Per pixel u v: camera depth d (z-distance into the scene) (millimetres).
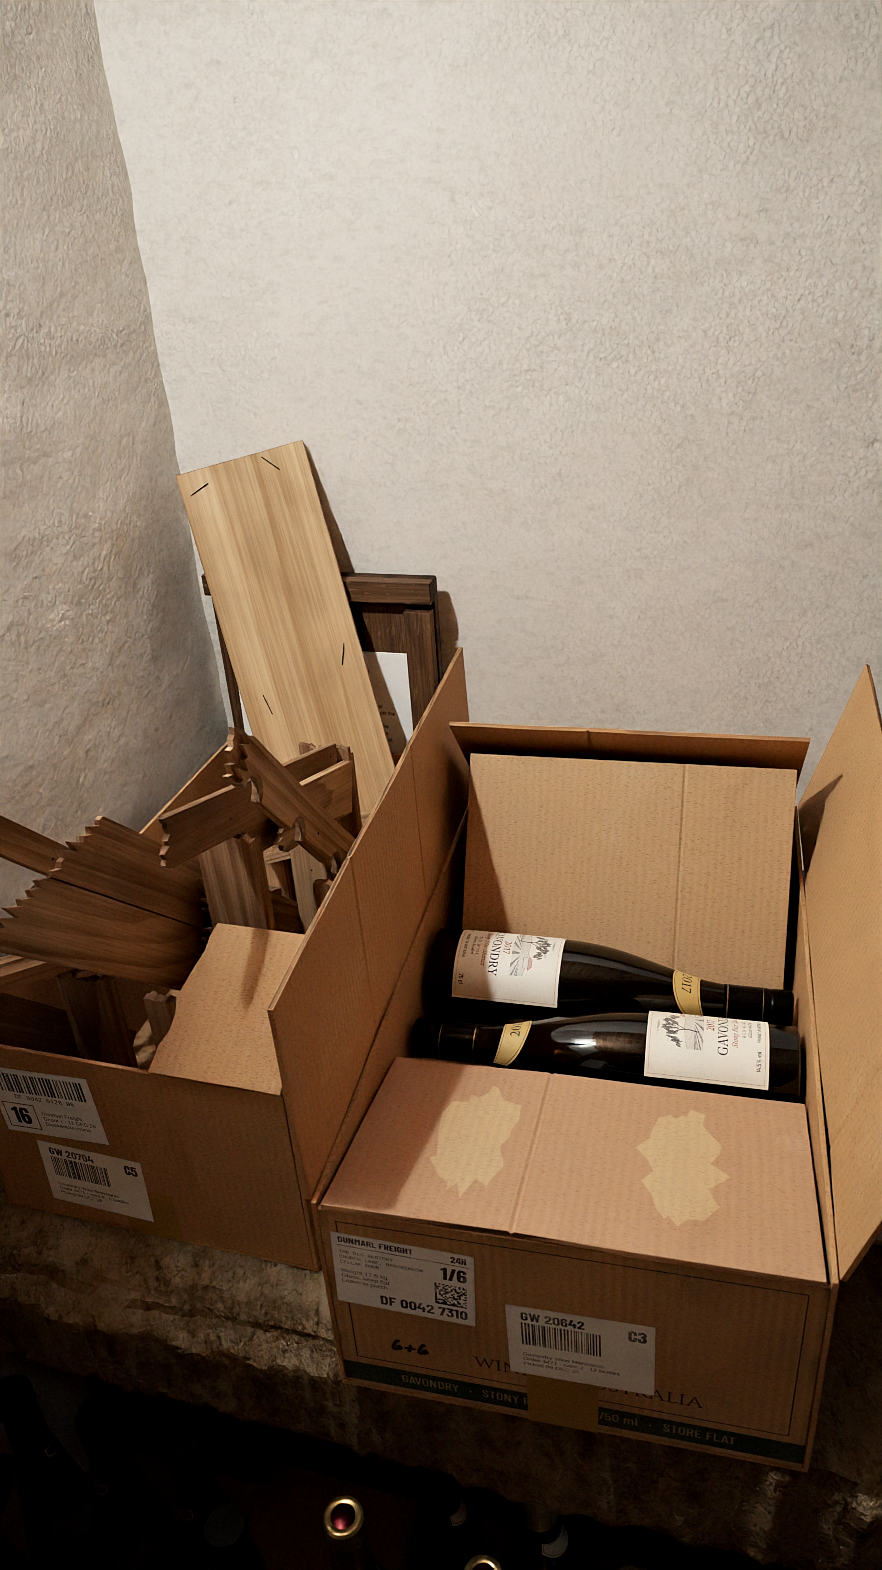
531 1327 725
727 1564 844
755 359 996
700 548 1093
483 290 1031
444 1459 853
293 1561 1128
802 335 976
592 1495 810
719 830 970
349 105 987
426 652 1185
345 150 1006
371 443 1135
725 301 981
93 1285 914
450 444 1112
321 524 1153
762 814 961
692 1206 705
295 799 852
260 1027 826
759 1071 828
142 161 1065
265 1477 1182
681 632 1141
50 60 959
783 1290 654
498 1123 792
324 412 1133
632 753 1001
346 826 1082
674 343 1009
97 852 773
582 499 1103
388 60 960
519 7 915
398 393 1102
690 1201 709
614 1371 728
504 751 1040
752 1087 827
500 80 944
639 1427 753
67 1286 922
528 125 954
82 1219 955
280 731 1180
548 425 1075
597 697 1206
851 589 1073
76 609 1059
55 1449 981
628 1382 731
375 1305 752
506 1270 703
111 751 1133
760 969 969
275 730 1180
